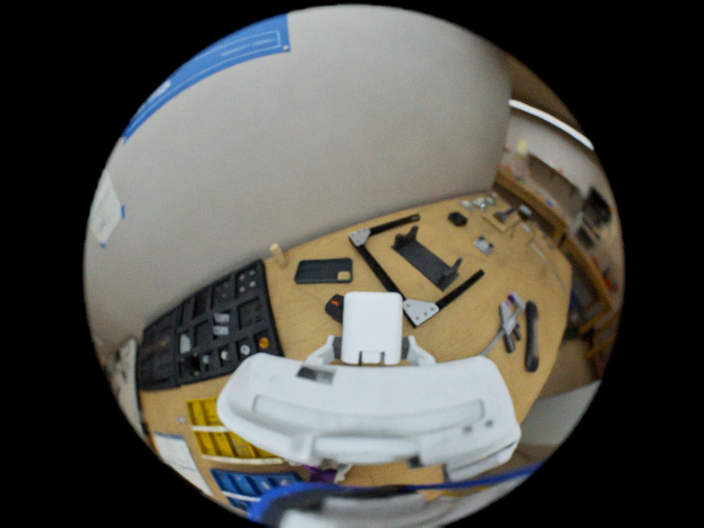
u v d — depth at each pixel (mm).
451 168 549
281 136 264
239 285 400
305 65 136
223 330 311
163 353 238
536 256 420
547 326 244
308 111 241
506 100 245
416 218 551
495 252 443
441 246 468
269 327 309
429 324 324
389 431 57
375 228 510
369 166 426
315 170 371
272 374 93
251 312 346
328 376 96
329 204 469
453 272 377
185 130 117
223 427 156
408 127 356
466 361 93
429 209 607
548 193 947
